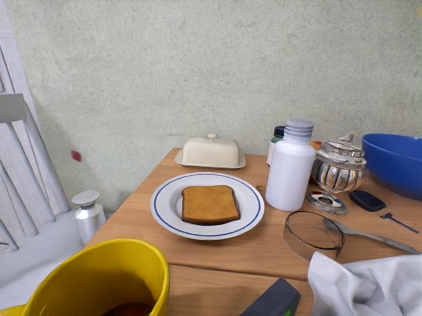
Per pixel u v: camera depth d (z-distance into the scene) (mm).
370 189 464
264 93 585
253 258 268
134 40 562
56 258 566
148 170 716
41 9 553
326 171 341
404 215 378
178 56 568
